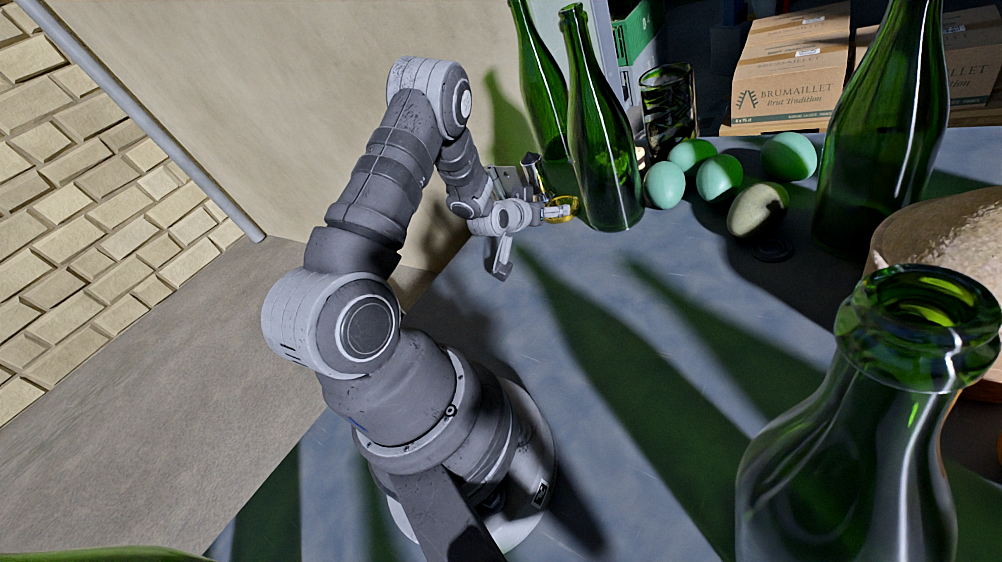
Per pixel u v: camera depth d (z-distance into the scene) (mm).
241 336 2242
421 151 302
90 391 2382
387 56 1162
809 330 424
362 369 264
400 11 1030
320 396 1708
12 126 2273
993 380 315
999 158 491
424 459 308
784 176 564
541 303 581
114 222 2648
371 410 279
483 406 347
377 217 270
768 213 496
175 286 2961
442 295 669
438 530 286
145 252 2781
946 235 309
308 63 1371
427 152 310
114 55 2173
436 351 318
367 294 257
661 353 463
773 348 424
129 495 1685
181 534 1461
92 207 2571
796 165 546
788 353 415
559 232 680
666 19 3435
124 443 1935
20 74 2254
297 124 1699
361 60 1229
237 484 1532
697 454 379
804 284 463
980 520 290
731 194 574
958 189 481
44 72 2340
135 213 2722
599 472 397
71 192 2475
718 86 2371
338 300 245
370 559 414
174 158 2589
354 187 279
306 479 508
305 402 1713
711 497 353
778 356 417
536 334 544
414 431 304
